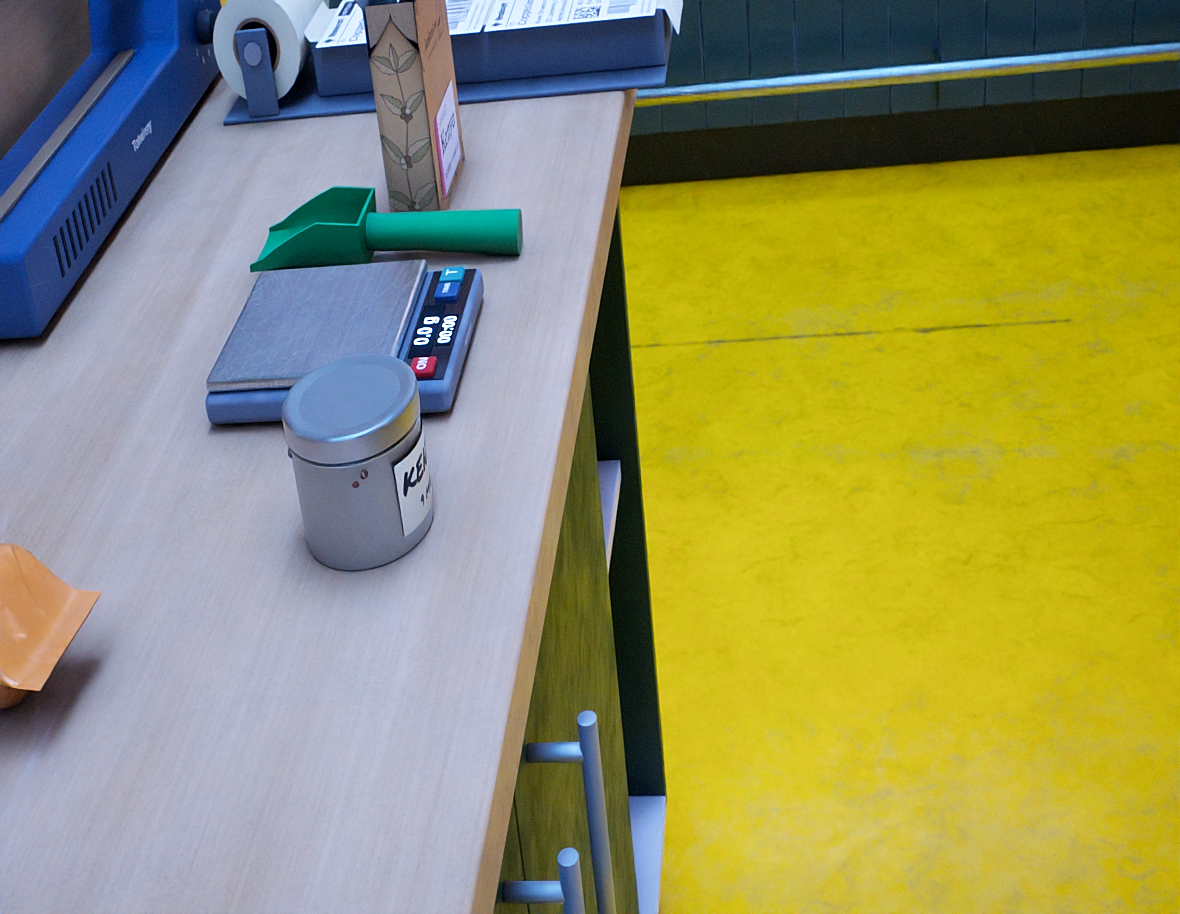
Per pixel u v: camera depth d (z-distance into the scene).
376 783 0.758
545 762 0.938
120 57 1.380
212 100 1.462
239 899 0.714
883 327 2.917
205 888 0.722
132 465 1.003
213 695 0.823
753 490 2.592
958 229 3.156
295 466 0.881
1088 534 2.393
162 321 1.145
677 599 2.409
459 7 1.410
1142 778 2.016
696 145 3.441
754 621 2.346
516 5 1.394
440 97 1.209
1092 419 2.613
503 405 0.997
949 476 2.548
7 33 1.356
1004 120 3.329
